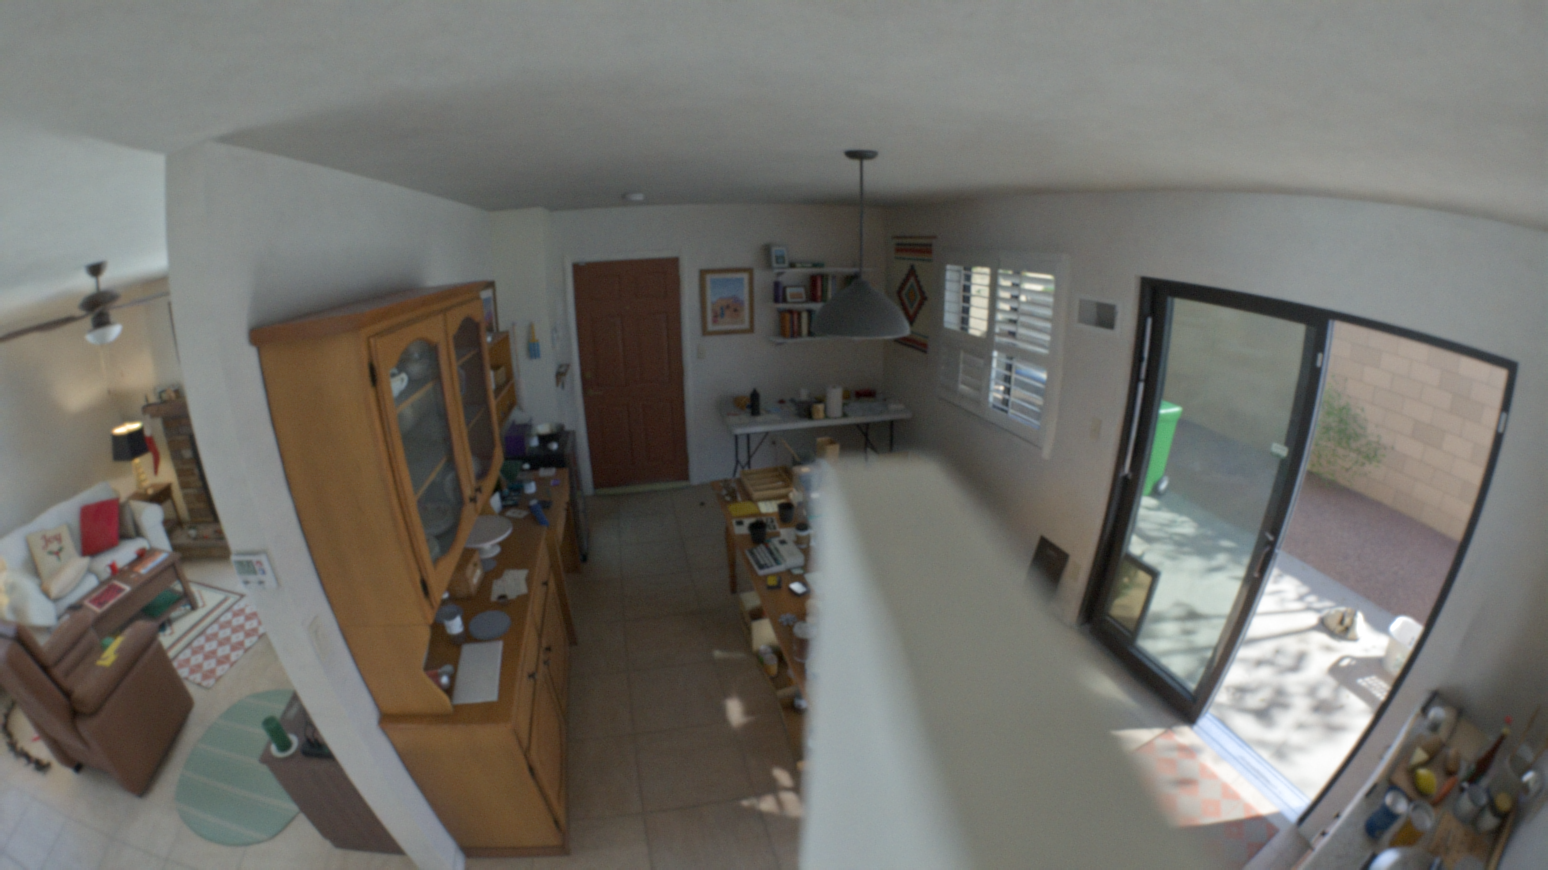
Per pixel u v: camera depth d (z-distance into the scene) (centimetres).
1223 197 171.8
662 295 448.0
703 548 394.8
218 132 66.5
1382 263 108.9
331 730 111.8
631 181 266.0
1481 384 244.2
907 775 6.4
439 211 238.1
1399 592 240.4
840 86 109.1
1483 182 47.1
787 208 451.3
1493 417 231.0
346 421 107.5
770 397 497.2
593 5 62.0
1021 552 335.9
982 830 5.1
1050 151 160.3
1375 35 30.4
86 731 88.9
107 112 35.4
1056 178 217.3
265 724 122.8
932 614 9.3
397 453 117.4
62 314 223.0
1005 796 5.5
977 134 148.7
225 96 53.5
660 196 353.8
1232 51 53.9
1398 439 352.3
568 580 350.2
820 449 329.8
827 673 14.8
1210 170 139.4
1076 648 8.0
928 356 434.3
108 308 136.4
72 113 28.5
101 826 77.5
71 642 120.5
